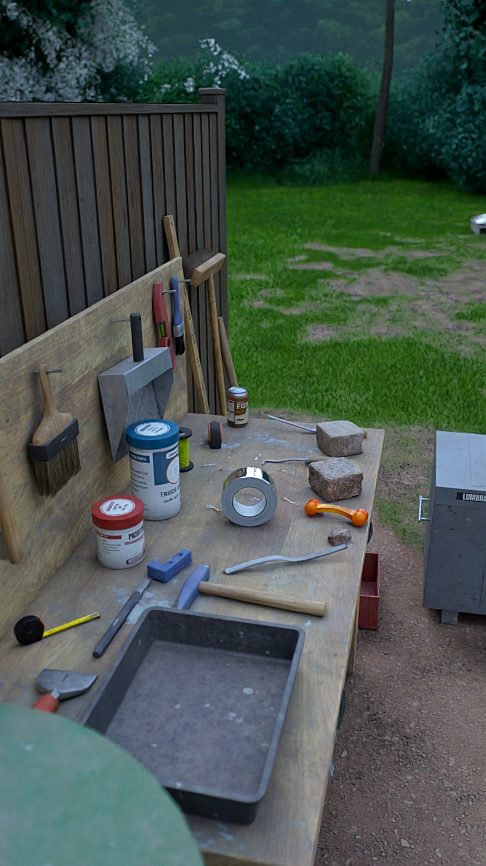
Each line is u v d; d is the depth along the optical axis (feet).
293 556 5.423
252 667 4.333
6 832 2.124
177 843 2.132
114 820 2.173
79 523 5.538
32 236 5.085
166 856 2.085
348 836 6.559
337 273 28.801
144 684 4.207
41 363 4.761
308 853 3.250
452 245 34.313
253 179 61.476
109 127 6.094
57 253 5.453
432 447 14.084
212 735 3.861
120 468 6.240
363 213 44.374
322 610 4.727
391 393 16.637
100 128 5.954
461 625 9.248
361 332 21.282
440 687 8.251
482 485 8.527
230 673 4.288
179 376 7.588
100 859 2.052
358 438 6.918
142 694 4.135
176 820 2.208
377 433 7.455
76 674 4.269
